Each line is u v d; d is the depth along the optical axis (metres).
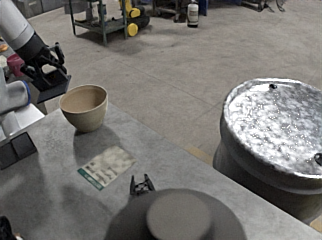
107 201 0.632
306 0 7.352
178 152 0.764
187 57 3.314
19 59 1.412
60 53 0.634
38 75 0.667
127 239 0.171
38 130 0.857
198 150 2.008
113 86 2.792
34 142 0.808
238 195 0.631
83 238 0.545
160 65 3.147
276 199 0.818
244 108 1.024
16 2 6.022
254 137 0.887
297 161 0.782
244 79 2.855
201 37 3.892
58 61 0.665
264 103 1.049
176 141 2.096
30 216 0.583
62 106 0.822
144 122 2.297
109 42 3.822
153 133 0.834
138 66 3.143
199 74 2.951
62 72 0.685
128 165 0.727
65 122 0.889
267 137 0.884
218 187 0.657
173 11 4.410
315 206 0.817
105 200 0.634
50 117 0.914
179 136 2.142
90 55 3.474
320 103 1.042
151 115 2.373
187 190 0.219
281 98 1.077
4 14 0.481
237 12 5.175
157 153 0.764
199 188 0.658
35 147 0.769
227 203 0.615
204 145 2.049
